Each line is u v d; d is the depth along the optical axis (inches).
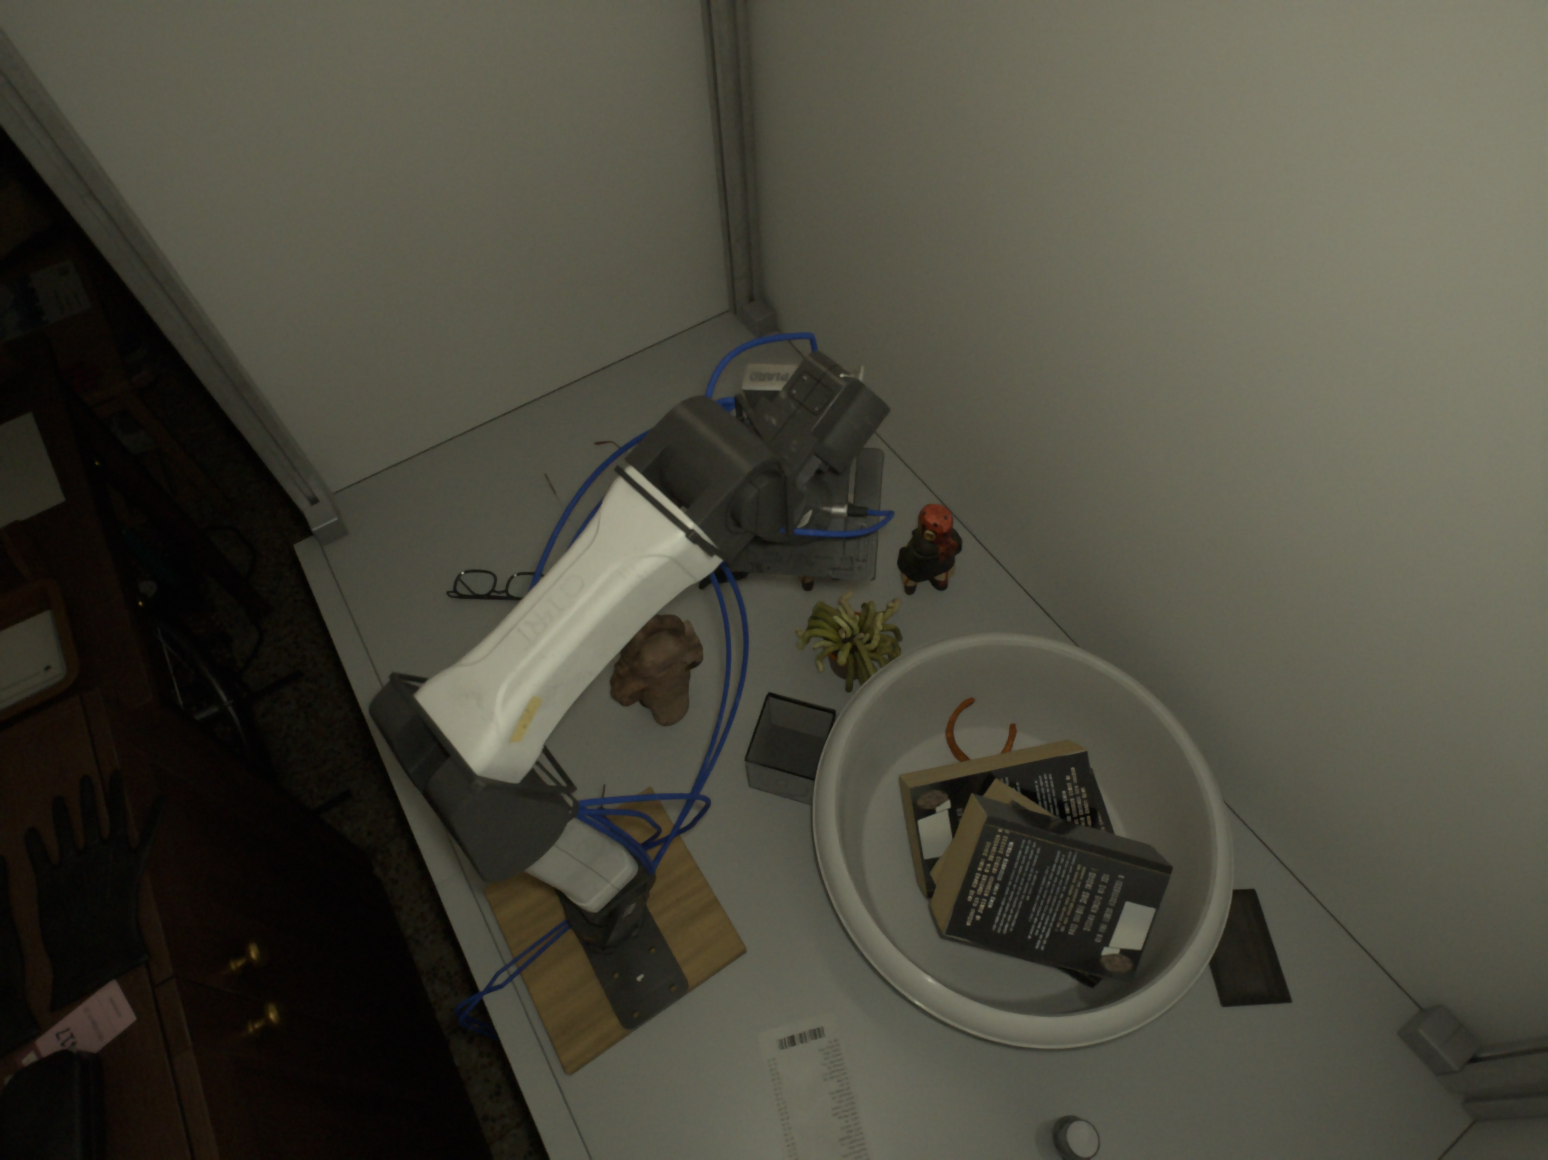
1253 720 33.56
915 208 36.56
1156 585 34.74
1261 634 31.08
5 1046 32.43
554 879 26.23
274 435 41.58
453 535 45.99
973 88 30.55
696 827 37.45
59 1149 29.52
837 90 37.29
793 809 37.79
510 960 34.71
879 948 29.47
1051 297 32.17
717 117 44.32
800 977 34.18
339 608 43.85
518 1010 33.84
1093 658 35.02
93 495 51.94
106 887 35.39
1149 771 35.29
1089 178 28.10
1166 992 28.56
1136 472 32.69
